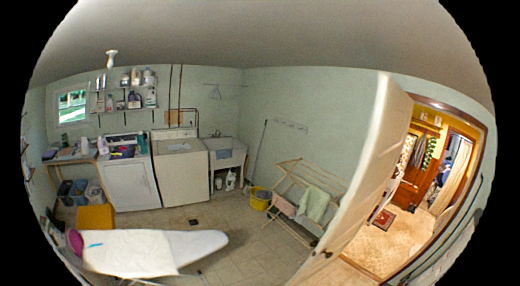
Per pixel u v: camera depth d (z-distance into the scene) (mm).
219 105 2828
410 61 569
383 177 910
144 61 1625
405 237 1548
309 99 1743
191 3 390
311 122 1762
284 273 1311
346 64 1200
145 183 1753
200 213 2142
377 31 420
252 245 1706
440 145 1852
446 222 531
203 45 1090
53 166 1249
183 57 1611
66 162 1203
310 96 1726
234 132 3172
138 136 1765
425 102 773
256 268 1371
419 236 1443
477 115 329
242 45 1084
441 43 206
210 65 2434
